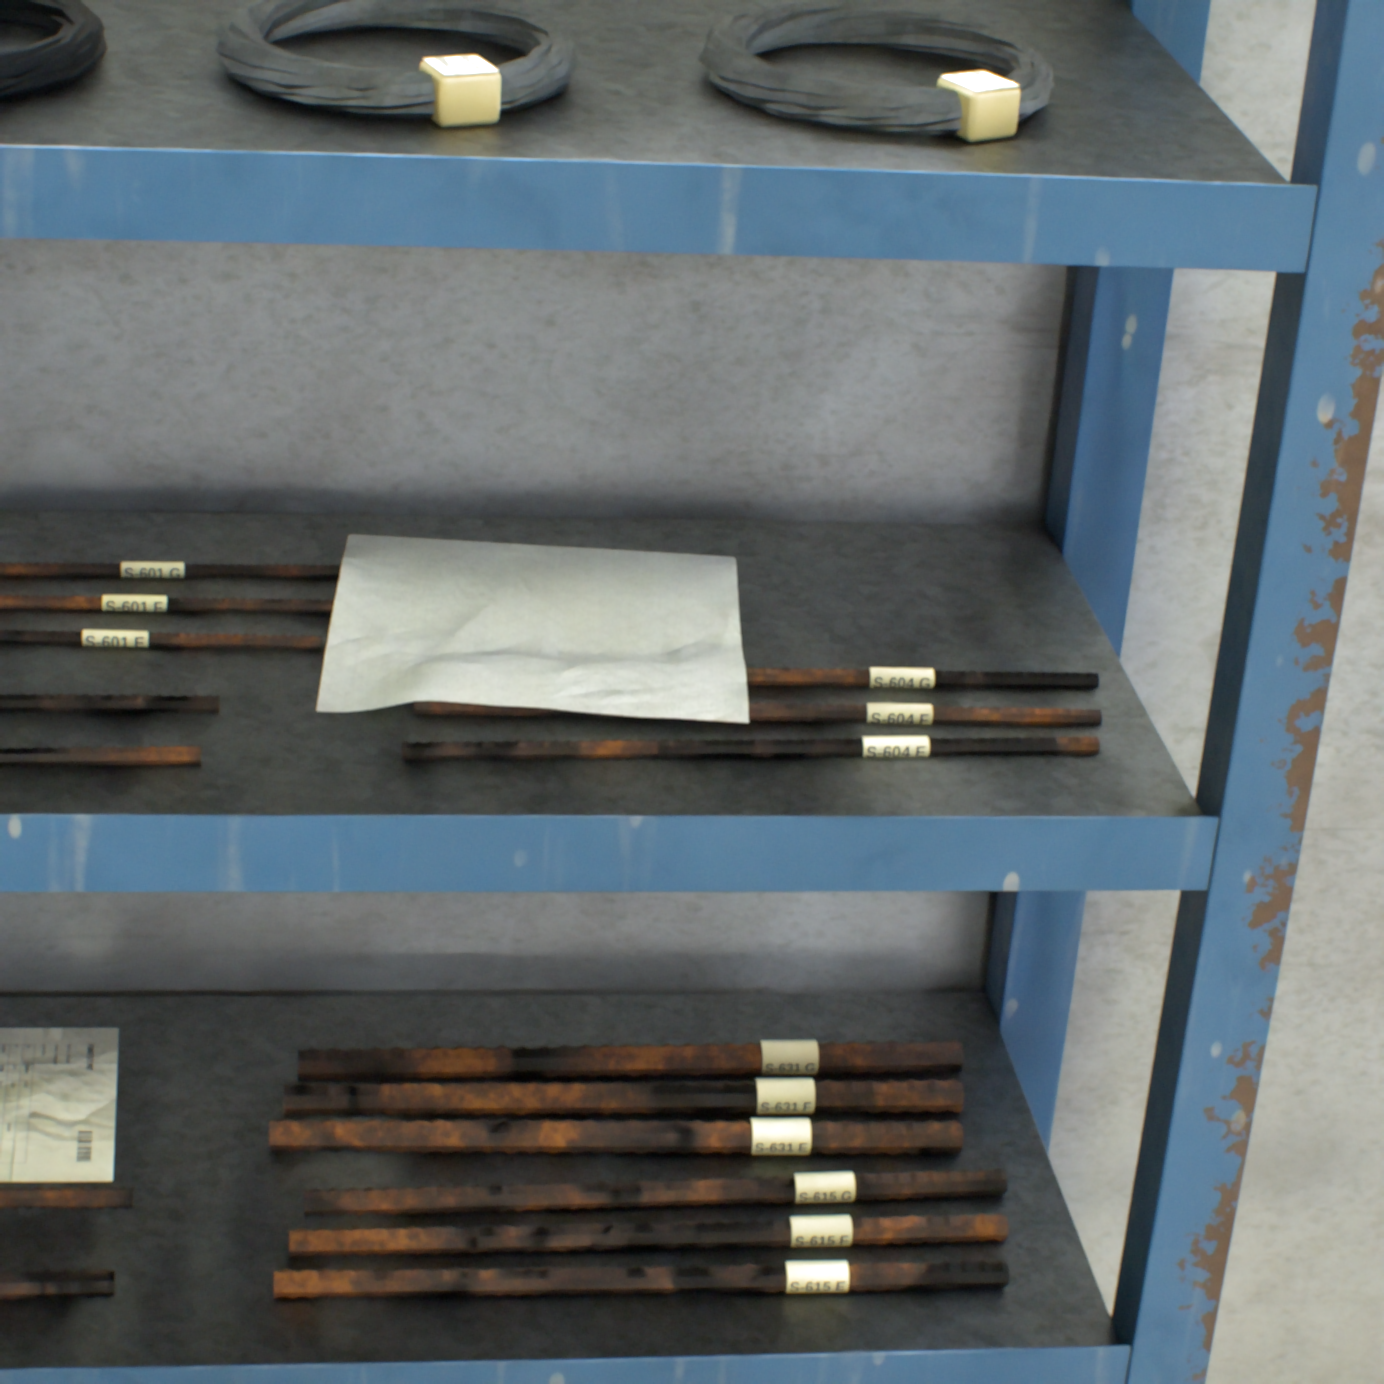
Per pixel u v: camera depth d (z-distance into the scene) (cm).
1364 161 165.8
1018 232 165.4
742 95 174.0
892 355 216.6
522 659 194.1
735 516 220.3
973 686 196.9
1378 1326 258.9
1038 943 229.6
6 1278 195.5
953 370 217.7
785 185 162.7
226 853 175.2
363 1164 211.5
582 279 211.5
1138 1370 198.9
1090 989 240.9
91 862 174.4
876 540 215.7
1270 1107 247.8
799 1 195.8
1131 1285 198.6
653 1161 214.2
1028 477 221.9
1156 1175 193.7
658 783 183.6
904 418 218.8
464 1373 192.6
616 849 178.2
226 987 231.4
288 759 182.9
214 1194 207.3
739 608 204.8
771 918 234.7
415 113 167.9
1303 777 181.6
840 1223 206.7
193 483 214.2
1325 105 165.4
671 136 169.6
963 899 236.0
